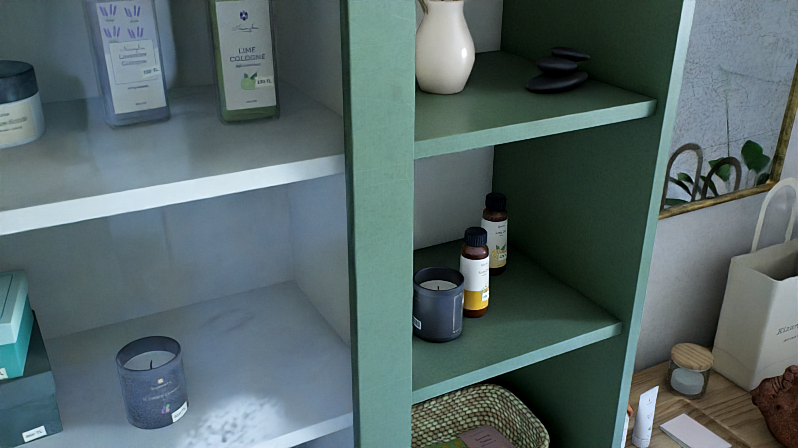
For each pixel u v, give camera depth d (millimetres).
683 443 1308
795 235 1646
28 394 707
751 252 1448
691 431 1332
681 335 1589
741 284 1417
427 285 902
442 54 792
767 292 1367
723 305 1464
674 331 1571
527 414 1093
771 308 1370
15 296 718
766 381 1318
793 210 1459
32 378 703
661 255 1453
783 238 1629
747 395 1447
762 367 1432
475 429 1149
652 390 1269
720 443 1305
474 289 911
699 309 1583
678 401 1406
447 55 792
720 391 1458
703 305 1585
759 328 1399
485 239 895
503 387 1147
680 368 1476
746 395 1447
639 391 1456
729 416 1391
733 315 1448
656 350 1567
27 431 723
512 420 1131
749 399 1436
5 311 693
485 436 1133
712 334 1643
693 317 1584
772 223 1588
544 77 828
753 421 1379
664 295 1507
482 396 1154
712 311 1609
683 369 1472
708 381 1486
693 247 1491
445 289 893
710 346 1597
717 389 1463
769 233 1597
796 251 1523
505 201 994
